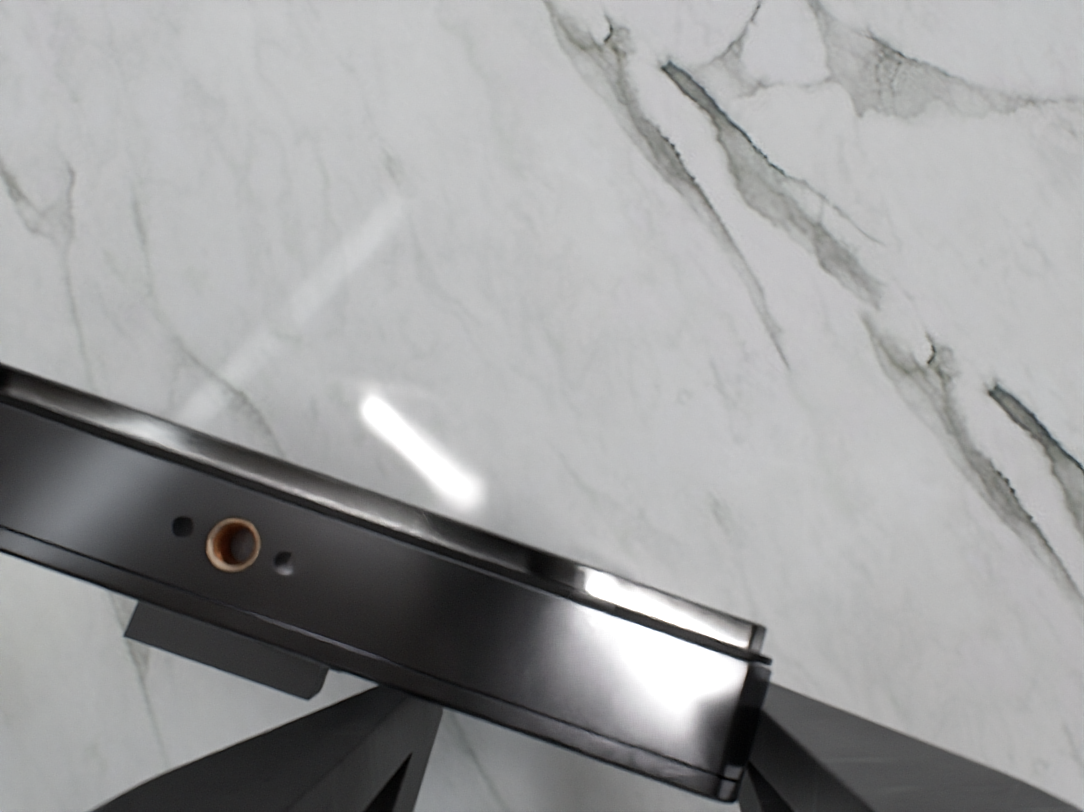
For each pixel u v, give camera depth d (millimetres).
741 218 218
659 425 206
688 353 210
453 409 204
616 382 208
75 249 206
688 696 107
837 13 230
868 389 211
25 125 211
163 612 120
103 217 208
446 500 200
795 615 200
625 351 209
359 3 223
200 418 200
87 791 184
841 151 223
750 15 229
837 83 226
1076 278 220
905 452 209
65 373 201
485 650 107
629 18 226
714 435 207
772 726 105
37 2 218
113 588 106
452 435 203
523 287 211
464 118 218
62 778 184
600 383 207
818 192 220
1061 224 223
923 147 224
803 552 203
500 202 215
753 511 204
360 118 217
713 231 217
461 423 204
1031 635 202
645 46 225
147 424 112
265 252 209
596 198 216
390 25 222
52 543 107
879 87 227
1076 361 216
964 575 204
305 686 119
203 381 202
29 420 109
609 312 211
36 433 109
